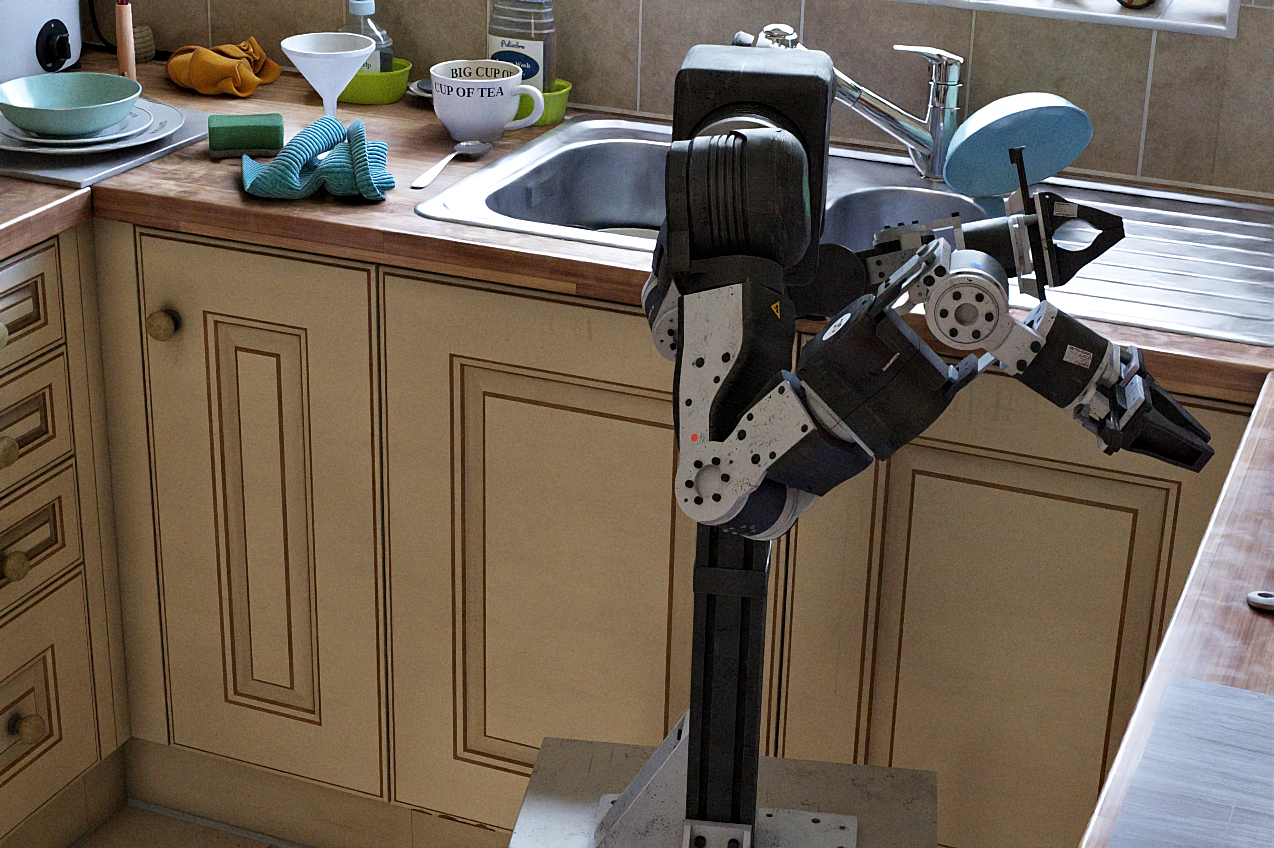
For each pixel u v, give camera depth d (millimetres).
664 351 1962
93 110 2556
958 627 2307
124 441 2661
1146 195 2575
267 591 2656
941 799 2390
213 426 2600
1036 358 1455
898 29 2684
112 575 2727
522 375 2412
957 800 2382
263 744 2745
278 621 2665
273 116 2652
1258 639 1547
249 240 2447
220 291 2524
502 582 2515
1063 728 2301
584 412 2393
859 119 2744
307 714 2704
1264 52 2524
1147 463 2160
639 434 2375
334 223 2397
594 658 2503
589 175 2754
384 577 2586
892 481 2287
